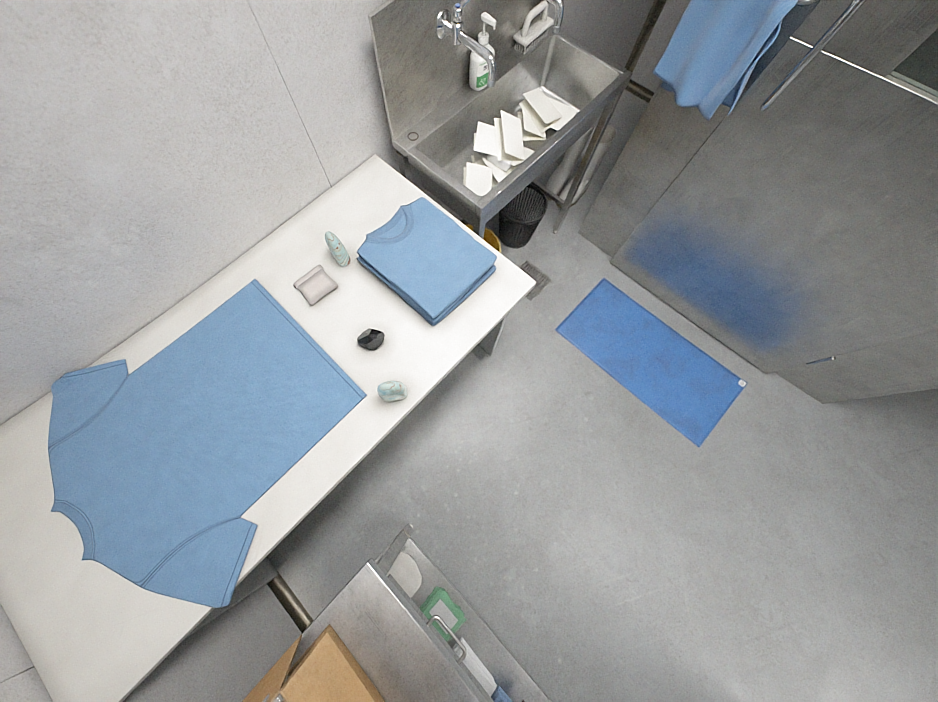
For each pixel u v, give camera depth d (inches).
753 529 60.32
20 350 32.74
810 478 62.81
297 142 37.87
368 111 41.84
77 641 30.24
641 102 91.69
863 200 42.20
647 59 86.99
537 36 48.47
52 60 23.23
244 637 46.60
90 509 33.21
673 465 63.60
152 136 28.87
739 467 63.41
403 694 28.64
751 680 54.21
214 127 31.43
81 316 34.18
